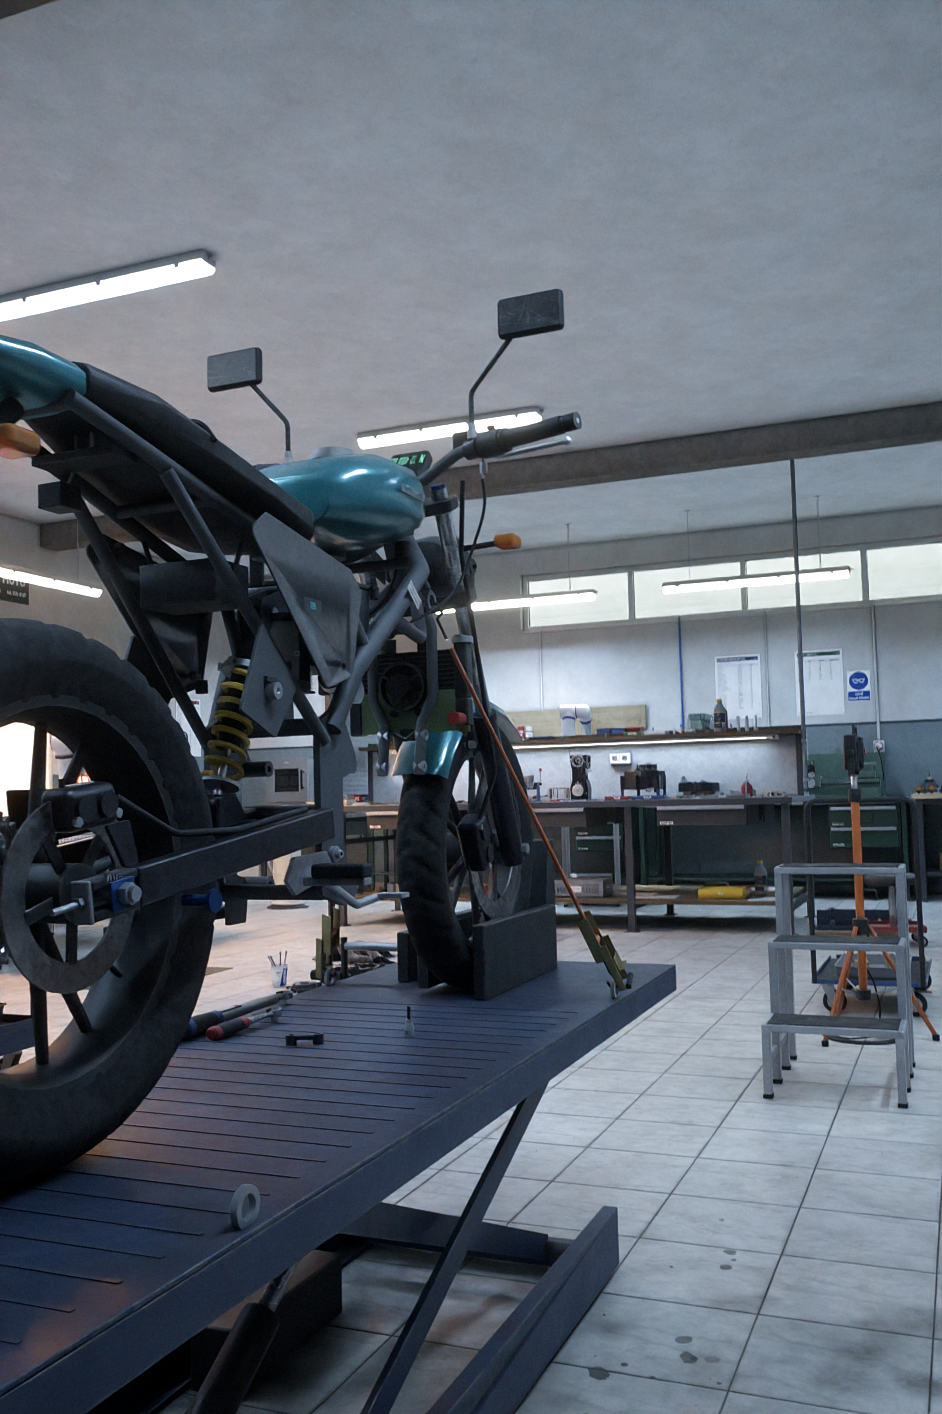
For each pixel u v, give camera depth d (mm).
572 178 4777
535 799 9114
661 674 11451
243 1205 1229
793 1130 3373
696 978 6119
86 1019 1441
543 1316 1996
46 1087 1317
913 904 9600
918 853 4928
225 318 6081
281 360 6683
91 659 1391
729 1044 4525
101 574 1723
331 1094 1680
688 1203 2799
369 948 2758
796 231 5280
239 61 3968
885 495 10146
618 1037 4703
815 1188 2882
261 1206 1224
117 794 1392
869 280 5812
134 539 10224
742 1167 3055
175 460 1557
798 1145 3231
